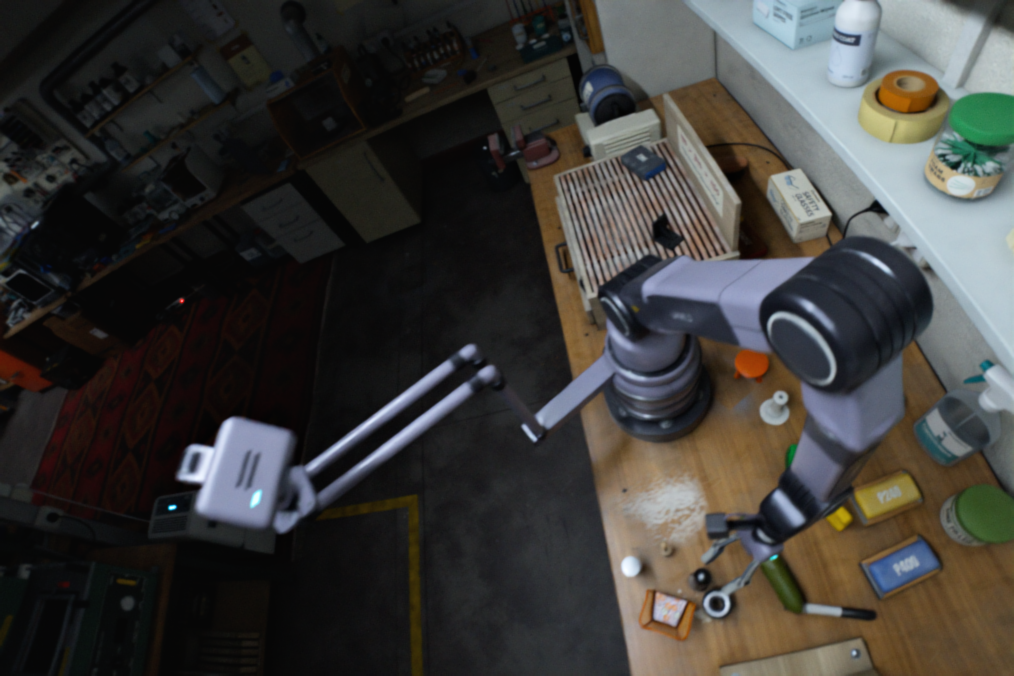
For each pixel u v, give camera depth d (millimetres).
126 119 2596
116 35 2171
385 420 532
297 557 1994
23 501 1416
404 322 2536
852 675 524
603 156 1176
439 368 551
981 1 430
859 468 359
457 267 2612
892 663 534
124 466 2832
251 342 2972
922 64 548
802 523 443
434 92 2233
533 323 2214
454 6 2339
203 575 2128
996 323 359
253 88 2591
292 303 3021
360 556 1895
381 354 2473
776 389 811
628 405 784
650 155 1034
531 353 2129
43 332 3730
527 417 640
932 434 622
